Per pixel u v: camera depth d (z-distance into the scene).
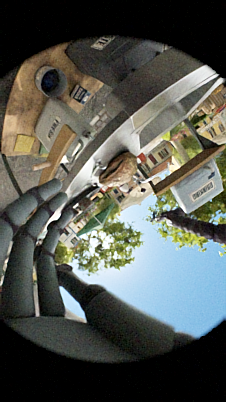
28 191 0.052
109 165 0.278
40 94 0.236
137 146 0.308
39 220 0.060
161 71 0.075
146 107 0.095
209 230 0.226
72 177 0.184
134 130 0.159
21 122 0.296
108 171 0.293
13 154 0.418
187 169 0.390
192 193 0.398
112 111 0.177
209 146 0.323
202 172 0.334
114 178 0.294
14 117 0.237
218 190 0.322
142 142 0.409
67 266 0.063
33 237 0.051
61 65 0.149
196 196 0.394
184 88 0.069
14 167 0.576
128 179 0.321
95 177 0.312
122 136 0.153
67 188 0.202
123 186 0.621
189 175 0.372
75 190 0.264
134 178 0.547
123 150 0.248
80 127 0.355
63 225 0.083
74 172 0.177
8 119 0.217
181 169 0.457
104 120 0.980
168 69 0.067
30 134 0.419
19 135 0.350
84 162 0.160
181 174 0.406
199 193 0.381
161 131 0.351
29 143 0.465
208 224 0.242
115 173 0.280
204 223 0.261
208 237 0.227
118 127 0.116
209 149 0.326
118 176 0.286
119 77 0.177
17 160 0.555
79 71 0.226
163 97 0.083
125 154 0.249
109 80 0.205
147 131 0.375
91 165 0.187
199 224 0.274
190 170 0.357
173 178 0.451
